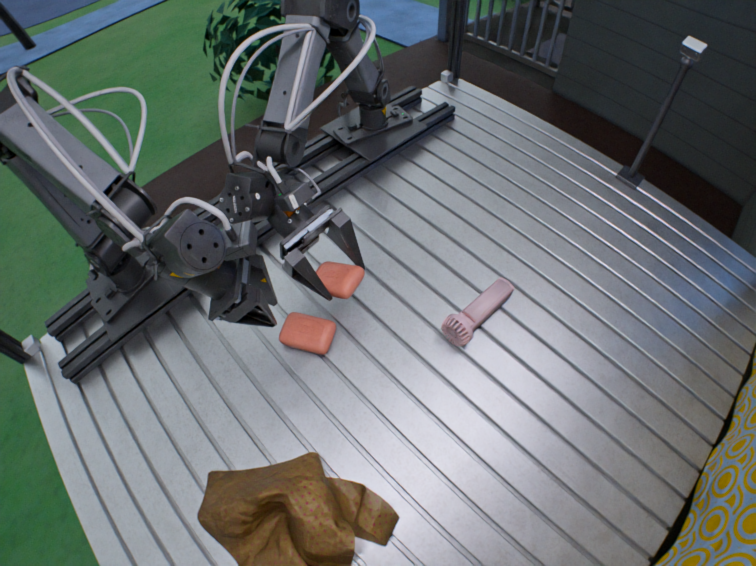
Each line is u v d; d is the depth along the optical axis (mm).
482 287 745
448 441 592
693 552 421
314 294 746
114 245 600
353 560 497
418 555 499
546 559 484
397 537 514
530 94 2728
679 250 785
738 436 512
